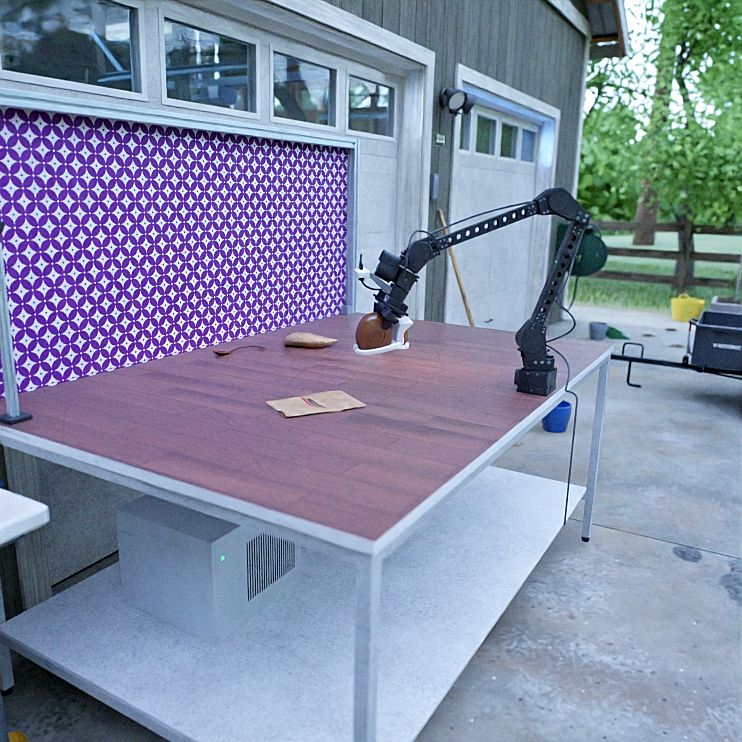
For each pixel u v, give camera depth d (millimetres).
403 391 1963
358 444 1541
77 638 1811
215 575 1756
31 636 1813
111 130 1989
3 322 1576
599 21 7357
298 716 1560
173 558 1813
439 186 4528
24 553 2131
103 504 2580
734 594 2493
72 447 1482
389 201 4237
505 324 6654
